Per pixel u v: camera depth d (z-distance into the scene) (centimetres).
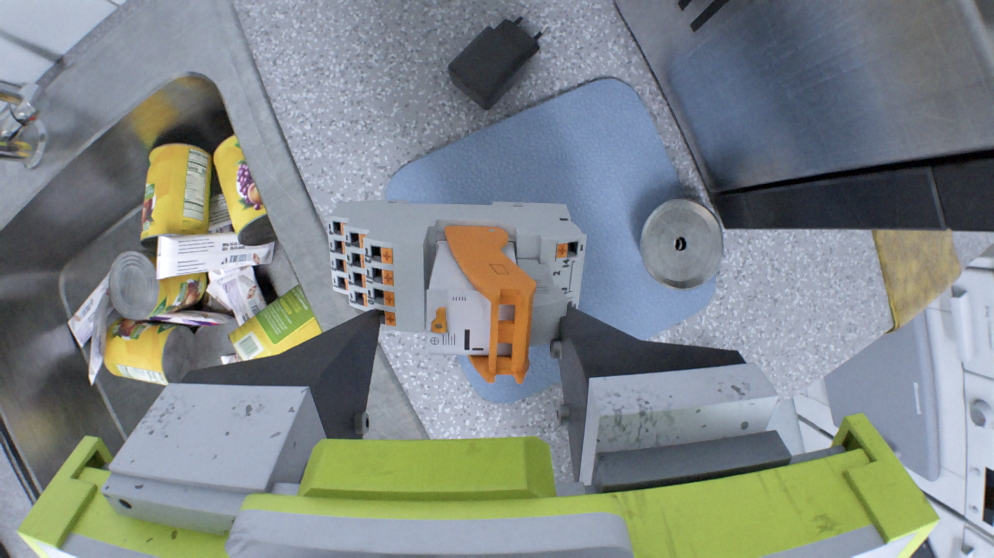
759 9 18.9
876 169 17.2
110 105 34.4
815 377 37.4
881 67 13.7
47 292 50.6
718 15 22.3
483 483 5.7
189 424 8.3
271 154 35.0
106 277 51.9
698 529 7.0
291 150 35.3
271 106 34.8
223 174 44.1
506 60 30.9
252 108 34.6
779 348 37.1
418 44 34.6
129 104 34.4
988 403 51.2
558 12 34.3
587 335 11.8
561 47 34.6
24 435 39.4
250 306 50.5
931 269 36.2
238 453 7.7
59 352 49.7
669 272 34.0
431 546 5.1
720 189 32.4
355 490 5.6
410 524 5.4
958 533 62.2
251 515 5.4
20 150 31.5
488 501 5.7
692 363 9.7
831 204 20.8
